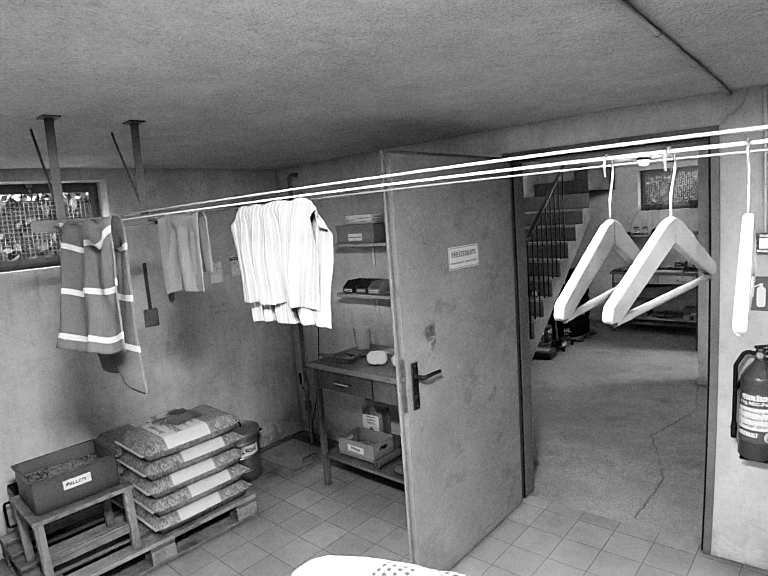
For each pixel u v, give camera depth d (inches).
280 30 46.07
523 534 111.27
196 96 66.62
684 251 28.61
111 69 52.30
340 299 156.38
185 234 72.67
